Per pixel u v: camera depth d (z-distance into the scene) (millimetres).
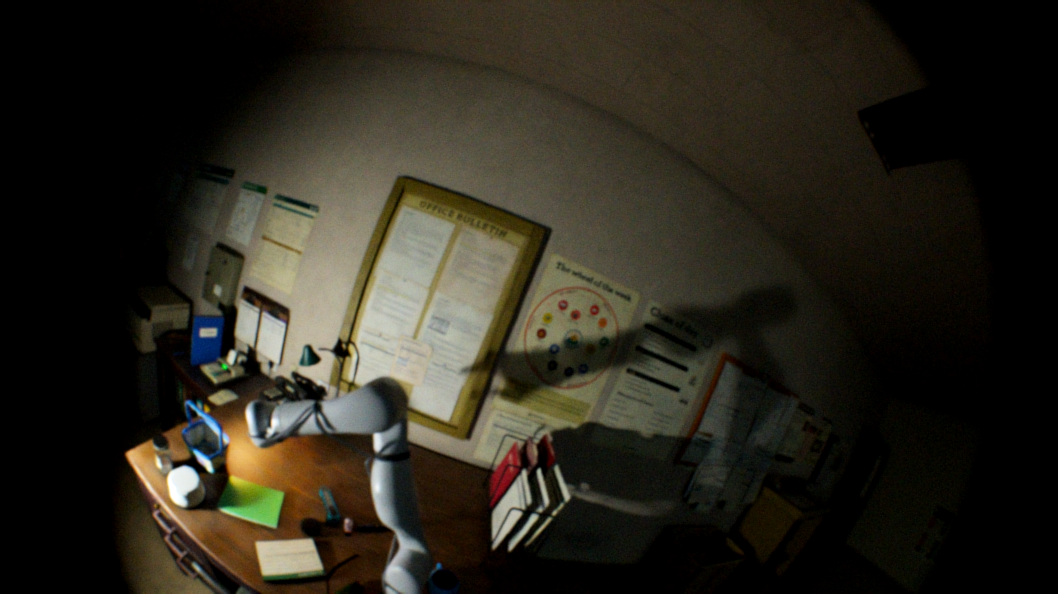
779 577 1584
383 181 1296
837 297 1666
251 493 577
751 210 1534
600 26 770
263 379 1261
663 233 1483
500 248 1387
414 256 1347
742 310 1601
